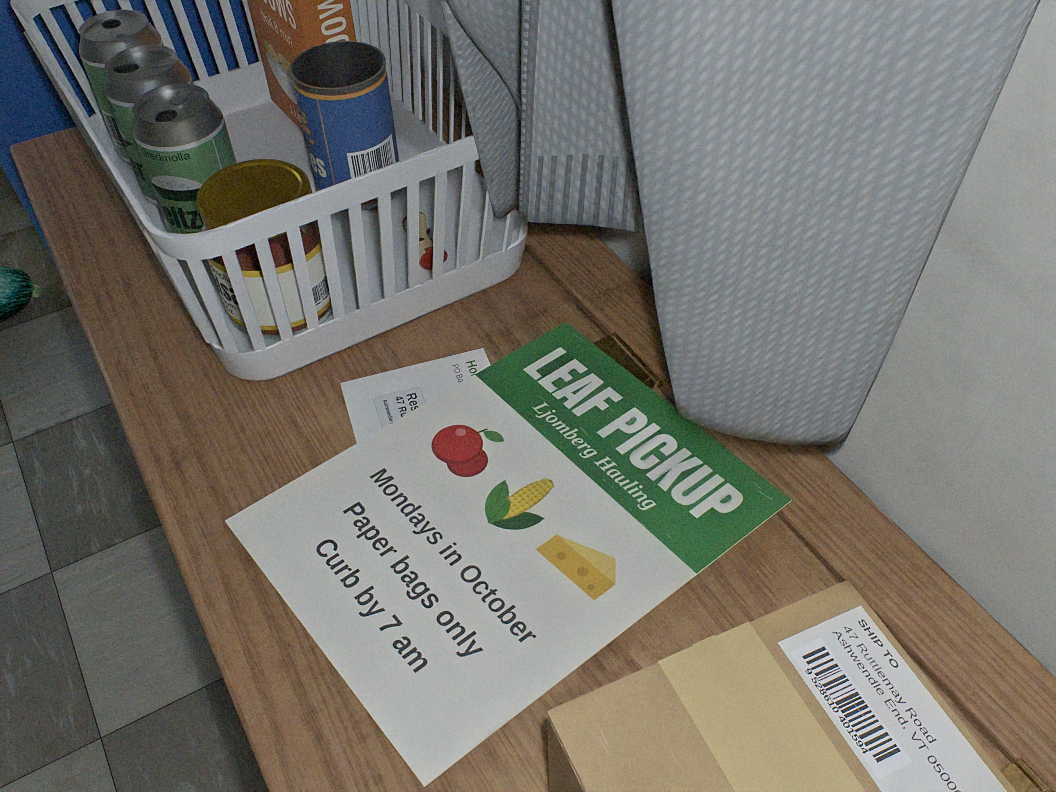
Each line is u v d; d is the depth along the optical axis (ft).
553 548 1.975
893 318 1.593
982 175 1.532
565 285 2.540
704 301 1.646
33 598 3.673
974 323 1.664
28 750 3.277
